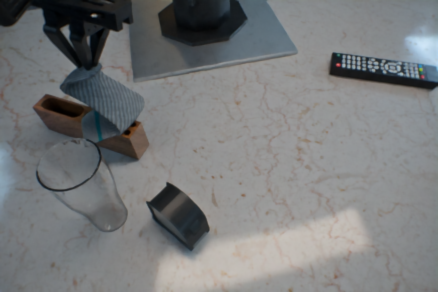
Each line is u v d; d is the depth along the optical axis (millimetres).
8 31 740
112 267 404
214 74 625
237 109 566
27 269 405
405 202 447
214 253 411
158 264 404
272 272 395
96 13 348
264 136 527
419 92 580
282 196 459
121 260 409
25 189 477
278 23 710
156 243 421
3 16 268
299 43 679
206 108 569
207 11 650
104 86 442
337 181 471
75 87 418
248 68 633
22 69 653
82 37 358
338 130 530
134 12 756
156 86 609
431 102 563
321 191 462
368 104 565
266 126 540
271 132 531
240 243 418
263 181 475
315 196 457
